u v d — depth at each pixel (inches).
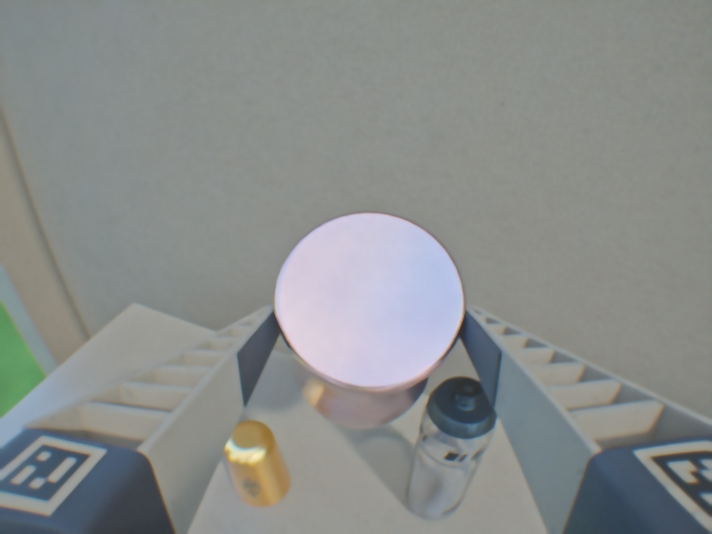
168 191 30.07
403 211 22.78
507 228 20.63
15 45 28.89
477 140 18.88
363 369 5.83
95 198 35.13
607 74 14.42
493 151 18.82
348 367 5.85
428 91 18.57
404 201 22.41
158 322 30.30
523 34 15.20
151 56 23.83
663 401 2.80
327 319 6.16
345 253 6.60
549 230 19.63
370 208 23.58
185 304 37.46
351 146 21.93
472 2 15.34
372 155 21.71
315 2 18.15
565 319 21.84
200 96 24.11
